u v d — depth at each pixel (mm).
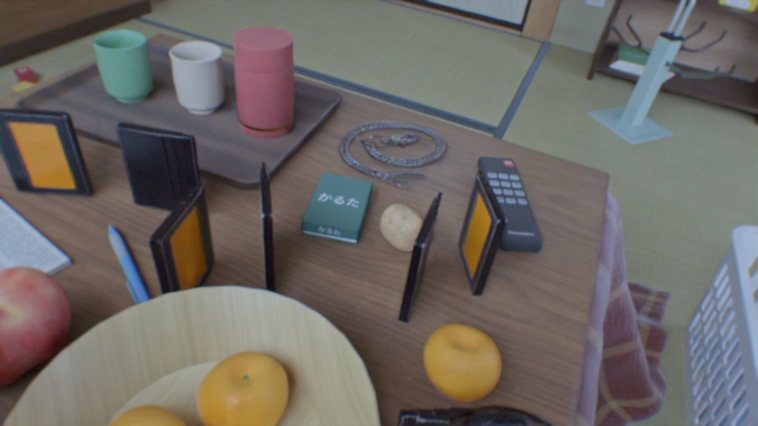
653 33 2030
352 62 1836
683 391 912
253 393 350
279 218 567
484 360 398
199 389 359
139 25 1878
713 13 1914
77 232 516
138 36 697
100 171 595
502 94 1771
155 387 393
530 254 567
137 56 671
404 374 432
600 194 674
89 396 358
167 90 747
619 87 1933
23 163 526
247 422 346
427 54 1970
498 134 1552
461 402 418
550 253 572
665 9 1969
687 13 1456
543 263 558
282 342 409
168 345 398
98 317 442
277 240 539
